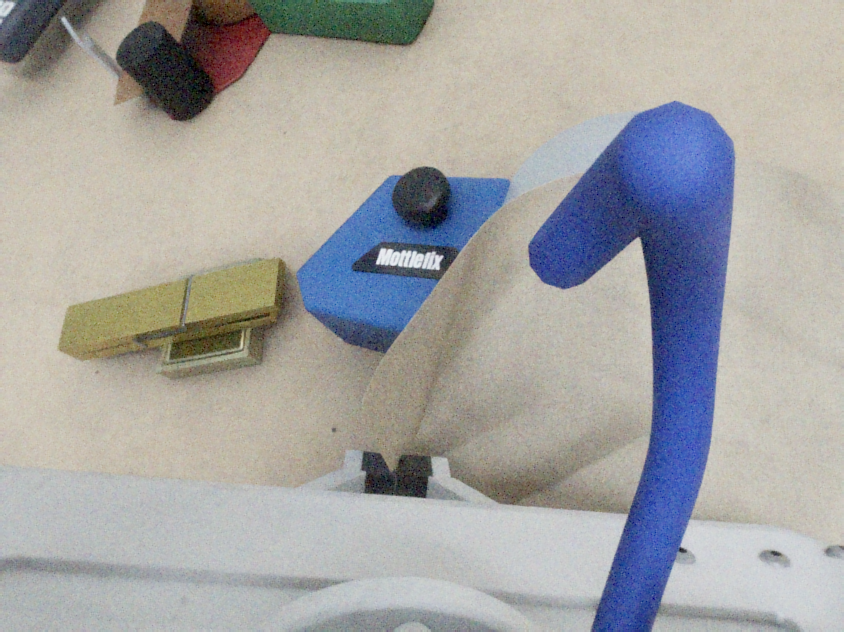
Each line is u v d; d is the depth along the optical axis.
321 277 0.341
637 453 0.256
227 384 0.397
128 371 0.430
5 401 0.462
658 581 0.079
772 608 0.139
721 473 0.251
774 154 0.329
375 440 0.196
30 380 0.461
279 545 0.142
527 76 0.406
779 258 0.271
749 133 0.338
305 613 0.107
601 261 0.058
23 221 0.537
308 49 0.492
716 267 0.053
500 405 0.290
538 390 0.284
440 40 0.445
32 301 0.494
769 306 0.271
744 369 0.265
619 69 0.383
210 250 0.446
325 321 0.346
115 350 0.416
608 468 0.259
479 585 0.136
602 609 0.082
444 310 0.237
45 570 0.131
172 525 0.145
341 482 0.191
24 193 0.552
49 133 0.574
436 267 0.317
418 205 0.309
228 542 0.141
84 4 0.640
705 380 0.070
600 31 0.399
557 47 0.406
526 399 0.285
